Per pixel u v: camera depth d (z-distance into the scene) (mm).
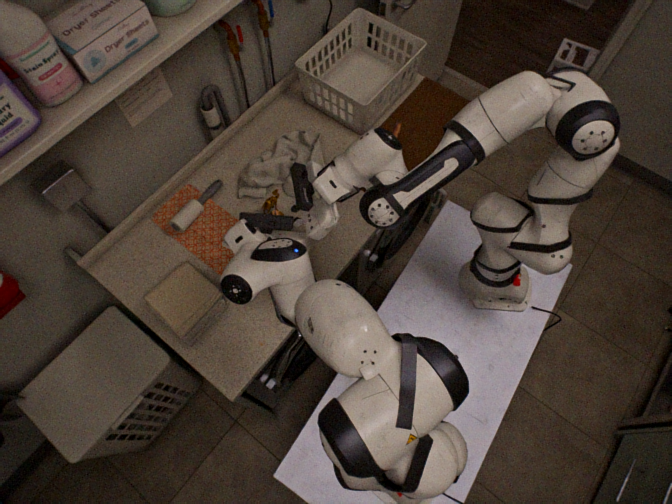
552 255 1003
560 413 1996
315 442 1181
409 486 582
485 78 2880
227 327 1246
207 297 1169
